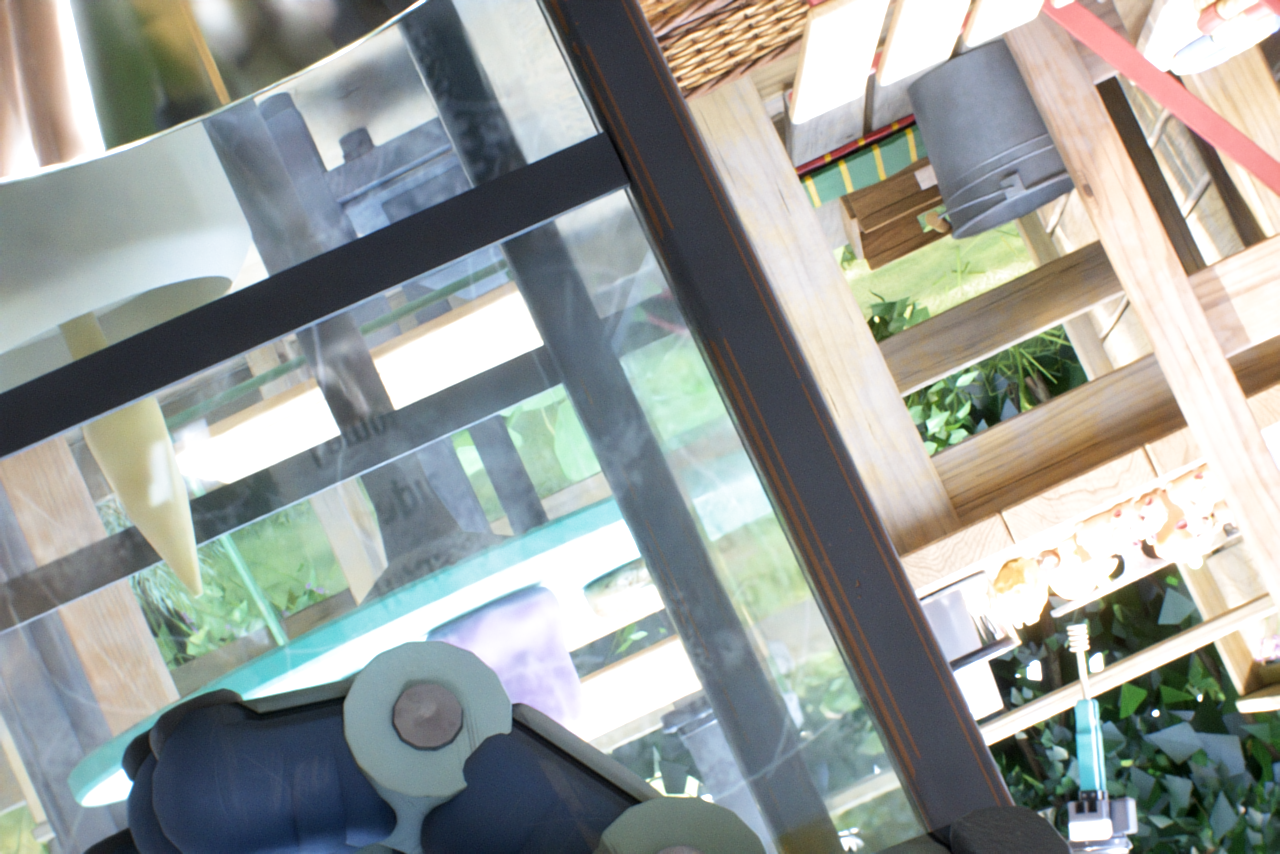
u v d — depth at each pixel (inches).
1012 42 149.49
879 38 158.29
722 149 157.40
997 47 163.62
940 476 156.45
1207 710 403.36
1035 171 161.88
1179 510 164.78
